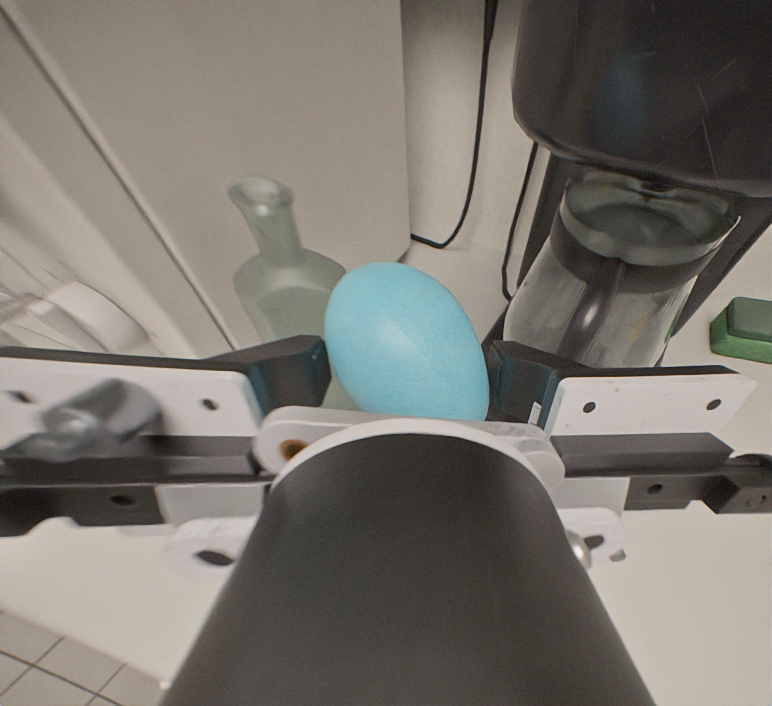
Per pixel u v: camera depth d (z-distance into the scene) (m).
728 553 0.288
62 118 0.171
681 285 0.213
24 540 0.266
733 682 0.243
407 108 0.437
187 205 0.217
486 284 0.466
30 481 0.068
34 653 1.007
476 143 0.405
